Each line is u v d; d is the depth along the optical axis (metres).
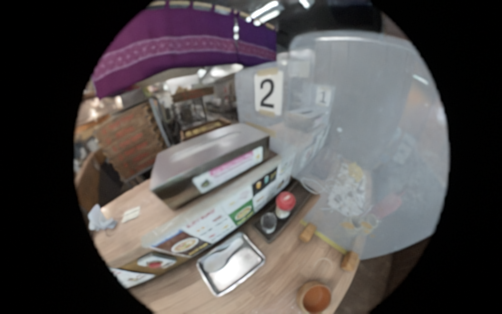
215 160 0.158
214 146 0.186
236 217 0.236
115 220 0.072
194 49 0.480
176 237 0.120
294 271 0.174
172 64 0.428
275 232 0.270
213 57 0.610
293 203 0.242
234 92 4.379
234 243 0.209
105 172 0.730
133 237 0.071
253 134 0.225
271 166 0.240
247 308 0.094
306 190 0.396
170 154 0.167
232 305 0.097
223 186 0.191
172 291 0.084
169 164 0.141
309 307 0.079
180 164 0.142
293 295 0.119
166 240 0.105
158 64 0.357
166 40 0.293
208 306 0.082
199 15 0.300
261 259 0.205
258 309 0.092
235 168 0.196
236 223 0.252
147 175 0.938
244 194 0.212
